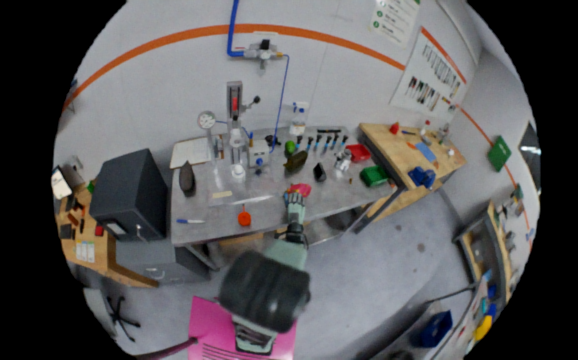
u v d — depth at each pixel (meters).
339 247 1.575
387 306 1.196
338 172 0.969
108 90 0.369
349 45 0.780
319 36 0.701
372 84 1.070
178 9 0.311
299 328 1.019
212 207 0.686
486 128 1.306
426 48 0.813
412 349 0.669
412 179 1.010
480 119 1.384
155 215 0.597
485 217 1.214
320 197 0.835
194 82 0.677
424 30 0.659
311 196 0.829
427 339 0.659
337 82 0.988
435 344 0.553
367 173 1.013
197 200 0.688
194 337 0.433
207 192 0.712
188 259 0.799
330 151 1.075
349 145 1.101
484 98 1.157
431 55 0.876
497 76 0.649
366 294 1.282
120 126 0.578
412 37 0.746
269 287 0.179
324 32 0.685
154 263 0.556
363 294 1.281
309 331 1.009
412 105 1.356
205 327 0.499
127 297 0.659
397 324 1.046
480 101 1.265
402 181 1.110
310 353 0.856
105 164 0.460
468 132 1.700
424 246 1.708
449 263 1.552
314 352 0.866
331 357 0.831
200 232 0.603
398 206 1.727
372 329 1.031
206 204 0.687
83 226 0.366
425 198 2.290
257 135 1.040
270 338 0.219
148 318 0.648
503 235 0.907
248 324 0.199
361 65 0.918
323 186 0.882
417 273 1.454
